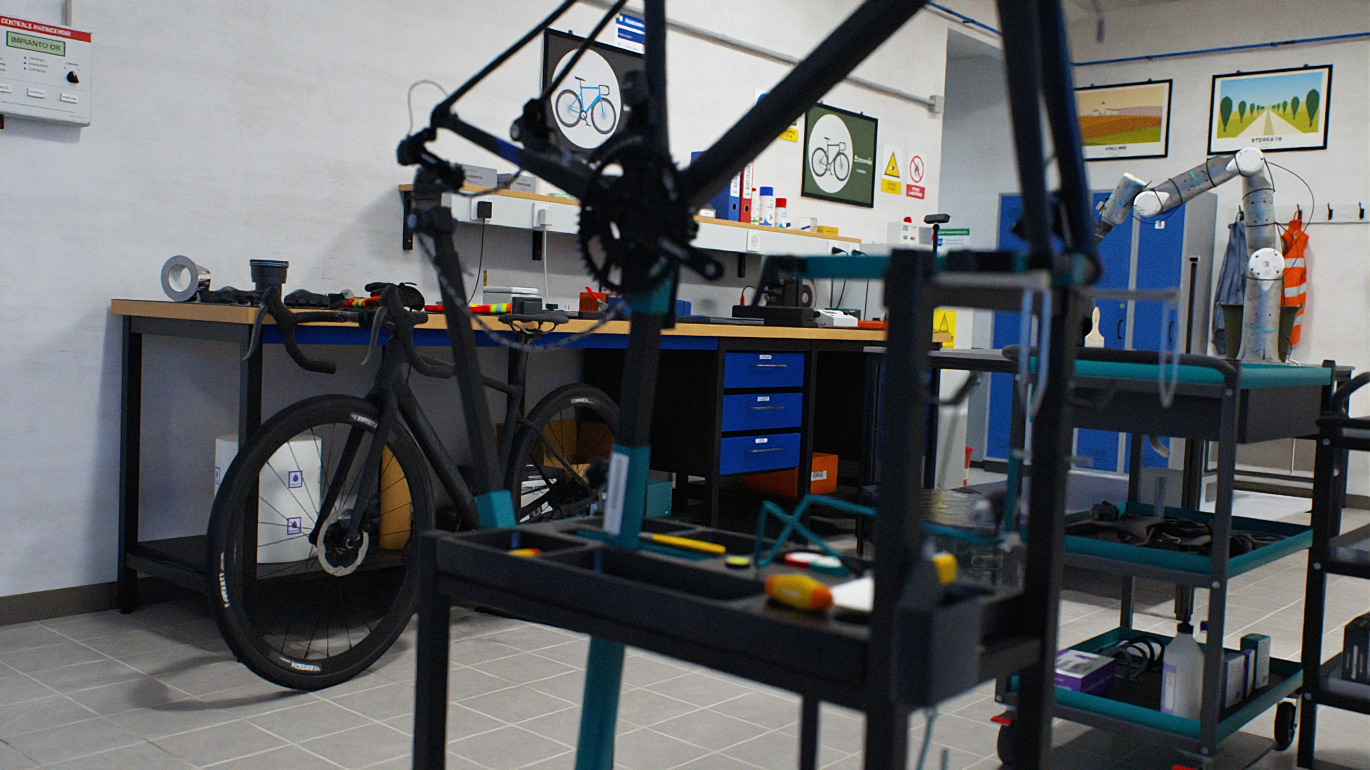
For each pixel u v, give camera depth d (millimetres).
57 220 3426
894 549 1226
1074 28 8117
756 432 5051
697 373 4596
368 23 4126
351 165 4114
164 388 3686
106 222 3526
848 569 1345
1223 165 4695
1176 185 4767
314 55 3984
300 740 2602
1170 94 7703
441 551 1698
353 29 4085
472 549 1654
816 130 6060
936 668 1176
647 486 4146
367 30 4125
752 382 4667
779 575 1426
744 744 2696
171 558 3437
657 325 1693
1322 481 2386
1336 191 7109
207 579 2682
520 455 3571
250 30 3814
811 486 5151
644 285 1631
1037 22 1350
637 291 1639
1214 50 7479
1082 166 1339
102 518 3575
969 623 1220
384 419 3041
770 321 4948
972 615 1224
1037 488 1493
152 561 3439
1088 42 8056
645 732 2745
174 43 3638
